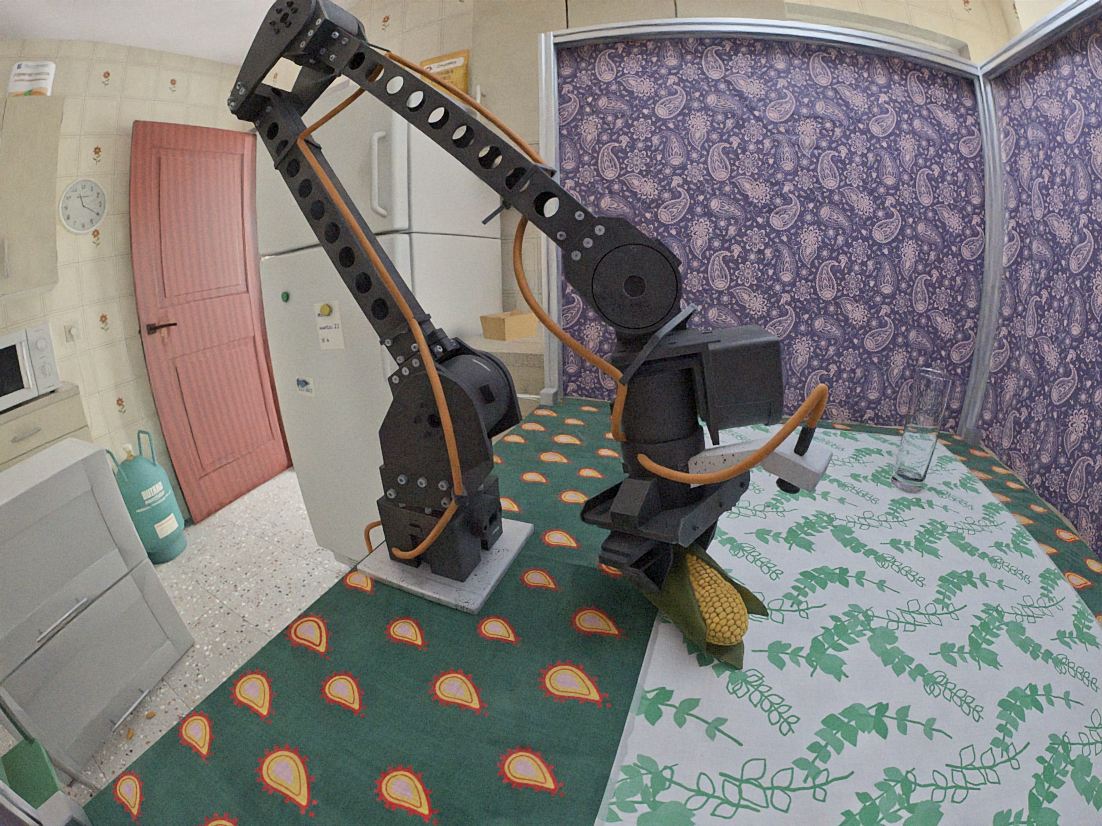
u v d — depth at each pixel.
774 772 0.169
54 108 0.558
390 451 0.326
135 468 1.250
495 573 0.360
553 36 0.622
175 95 1.221
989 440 0.529
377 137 0.795
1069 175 0.244
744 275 0.696
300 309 1.056
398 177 0.858
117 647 0.683
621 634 0.300
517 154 0.256
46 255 0.739
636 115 0.660
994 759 0.107
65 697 0.439
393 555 0.369
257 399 2.060
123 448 1.236
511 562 0.384
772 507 0.455
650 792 0.172
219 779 0.142
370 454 1.124
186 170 1.372
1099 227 0.210
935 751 0.138
